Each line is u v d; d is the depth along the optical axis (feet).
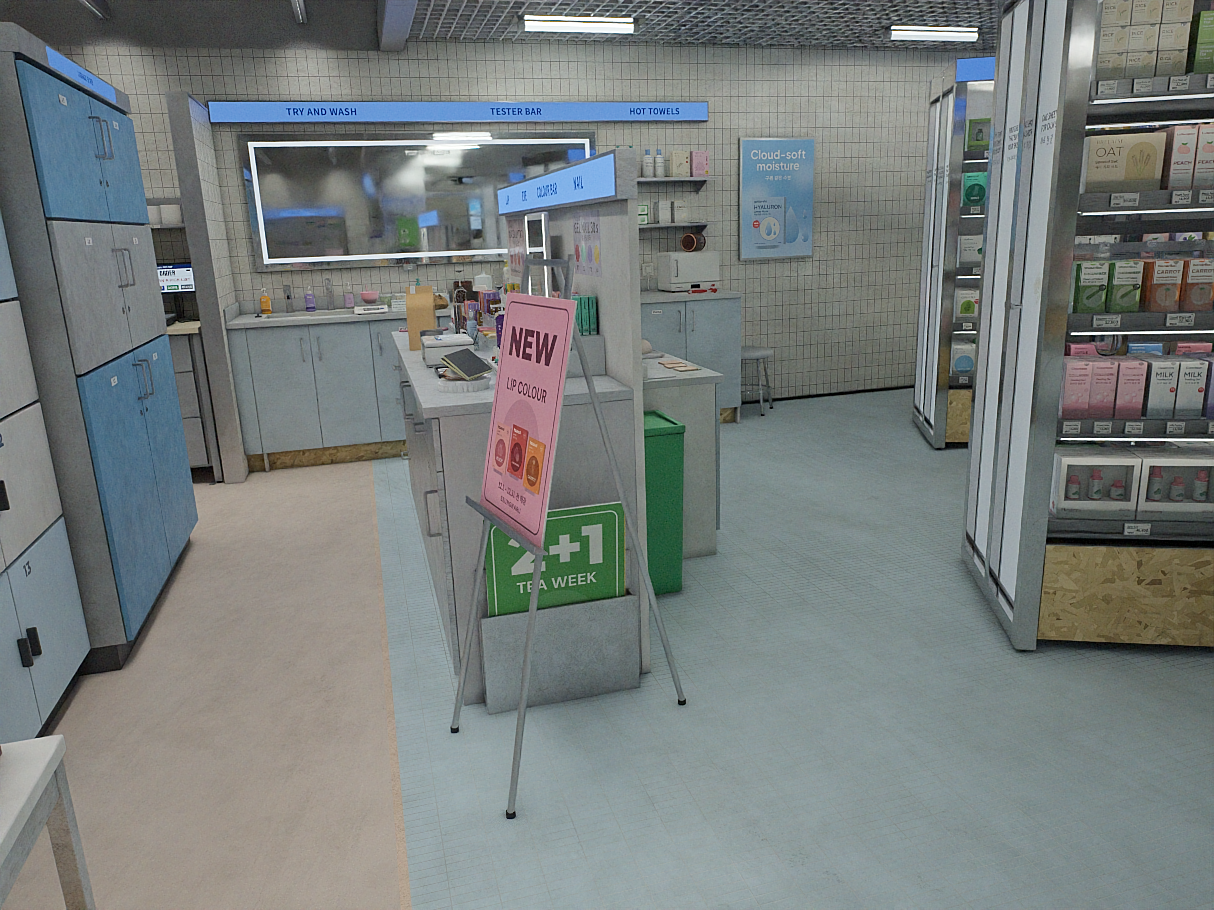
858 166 21.073
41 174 8.081
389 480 16.147
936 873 5.991
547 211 10.781
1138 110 9.380
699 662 9.001
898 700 8.153
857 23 17.832
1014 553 9.427
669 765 7.302
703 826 6.547
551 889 5.978
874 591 10.552
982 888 5.842
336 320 16.620
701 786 7.013
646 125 19.419
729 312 18.907
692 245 19.510
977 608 9.992
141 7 16.286
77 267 8.769
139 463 10.278
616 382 8.438
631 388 8.095
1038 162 8.711
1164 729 7.543
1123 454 8.522
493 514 7.234
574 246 9.644
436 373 9.285
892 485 14.696
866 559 11.551
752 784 7.014
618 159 7.539
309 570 11.905
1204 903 5.646
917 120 21.224
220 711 8.409
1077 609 8.731
